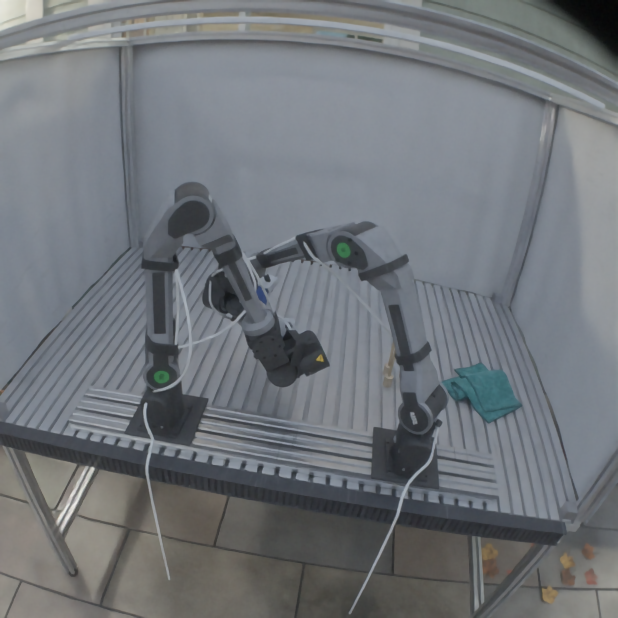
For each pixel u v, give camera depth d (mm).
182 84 1145
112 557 1525
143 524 1625
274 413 997
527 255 1237
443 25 327
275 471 888
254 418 931
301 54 1020
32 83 767
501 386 1038
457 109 1025
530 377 1124
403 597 1443
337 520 1661
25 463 1092
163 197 1433
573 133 825
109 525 1614
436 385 754
